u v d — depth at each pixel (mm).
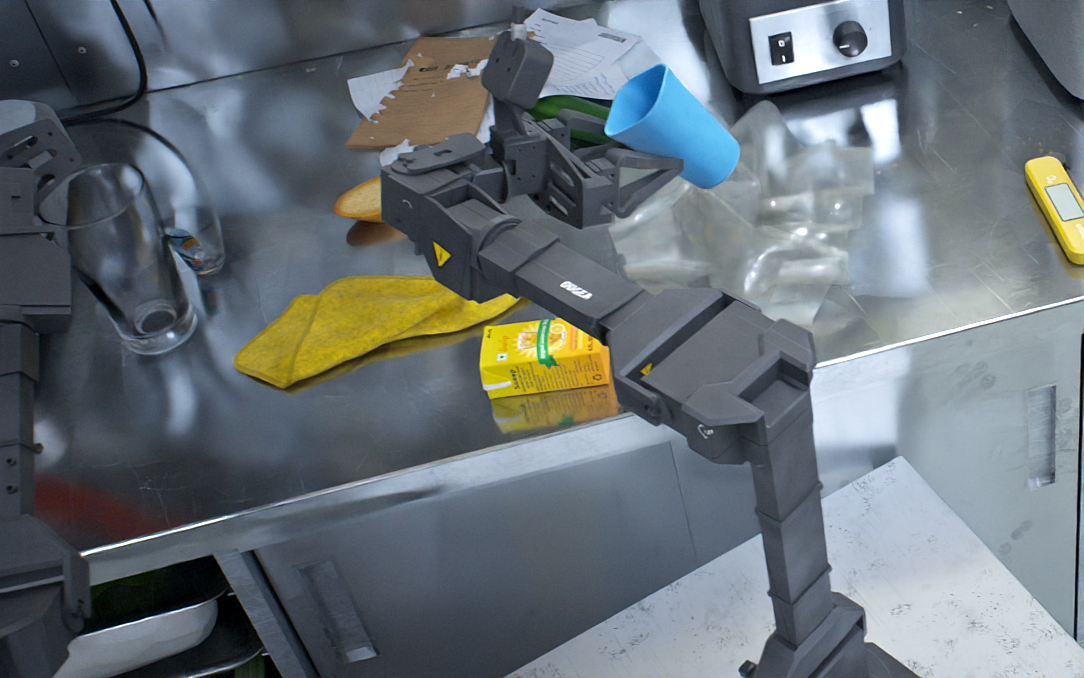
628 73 1706
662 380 947
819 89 1661
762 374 948
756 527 1492
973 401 1474
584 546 1465
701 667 1302
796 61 1618
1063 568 1690
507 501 1398
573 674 1303
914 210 1492
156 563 1246
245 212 1548
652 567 1514
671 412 945
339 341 1371
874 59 1649
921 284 1409
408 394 1335
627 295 1017
